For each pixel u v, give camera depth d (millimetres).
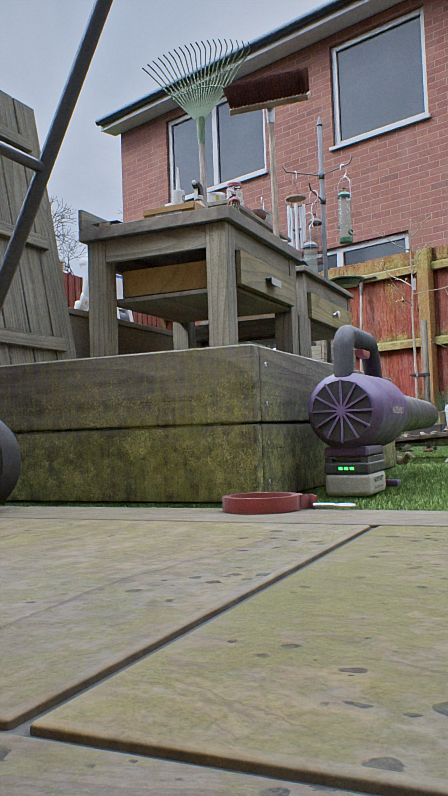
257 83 2974
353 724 269
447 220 7623
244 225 2374
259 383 1128
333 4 8178
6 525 942
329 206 8627
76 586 538
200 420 1142
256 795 219
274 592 490
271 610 441
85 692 313
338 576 542
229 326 2273
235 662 347
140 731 270
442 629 387
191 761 253
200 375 1144
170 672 336
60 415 1251
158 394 1174
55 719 284
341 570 558
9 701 305
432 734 258
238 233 2388
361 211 8329
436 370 6276
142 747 261
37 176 1024
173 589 515
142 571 588
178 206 2347
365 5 8065
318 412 1180
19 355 2183
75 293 7034
